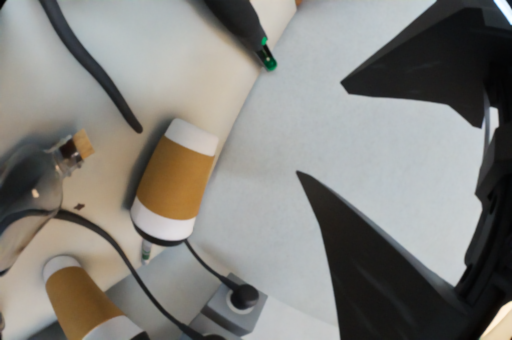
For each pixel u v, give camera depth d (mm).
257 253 287
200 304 225
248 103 238
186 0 67
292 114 220
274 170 245
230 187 277
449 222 150
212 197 295
